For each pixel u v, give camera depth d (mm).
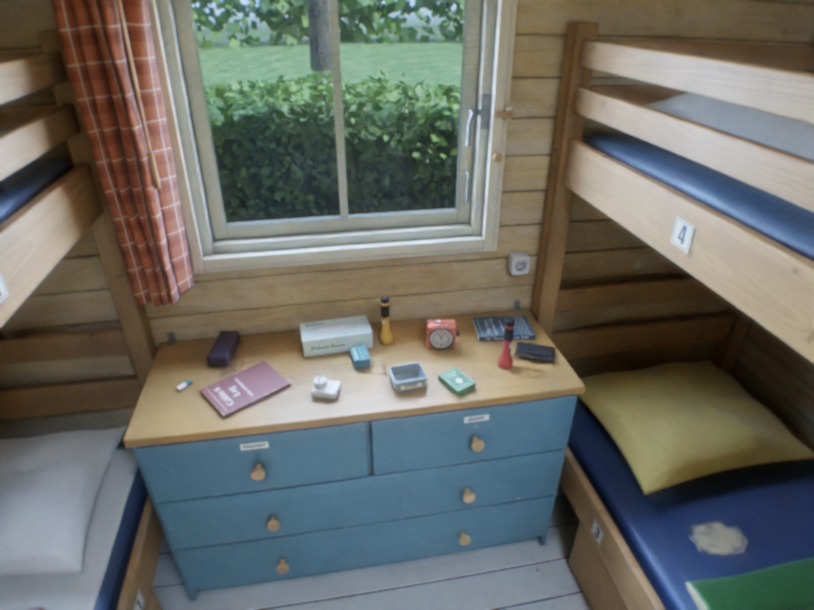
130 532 1517
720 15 1537
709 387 1843
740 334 2110
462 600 1749
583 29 1418
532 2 1433
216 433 1380
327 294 1768
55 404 1719
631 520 1537
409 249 1694
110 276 1521
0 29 1235
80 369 1738
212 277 1665
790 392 1923
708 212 1029
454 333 1670
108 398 1745
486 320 1824
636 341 2046
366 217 1625
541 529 1850
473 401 1487
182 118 1424
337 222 1688
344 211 1603
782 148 1043
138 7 1175
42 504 1409
